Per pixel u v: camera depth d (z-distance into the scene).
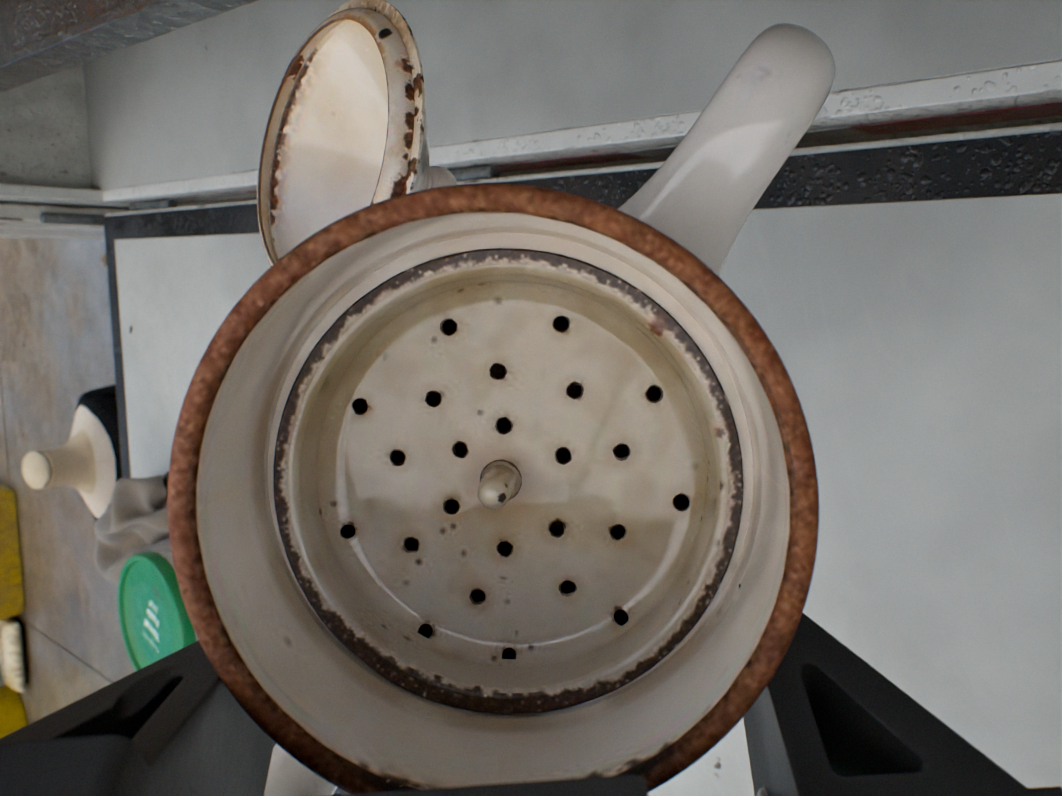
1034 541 0.409
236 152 0.817
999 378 0.411
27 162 0.978
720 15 0.481
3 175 0.963
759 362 0.117
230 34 0.802
